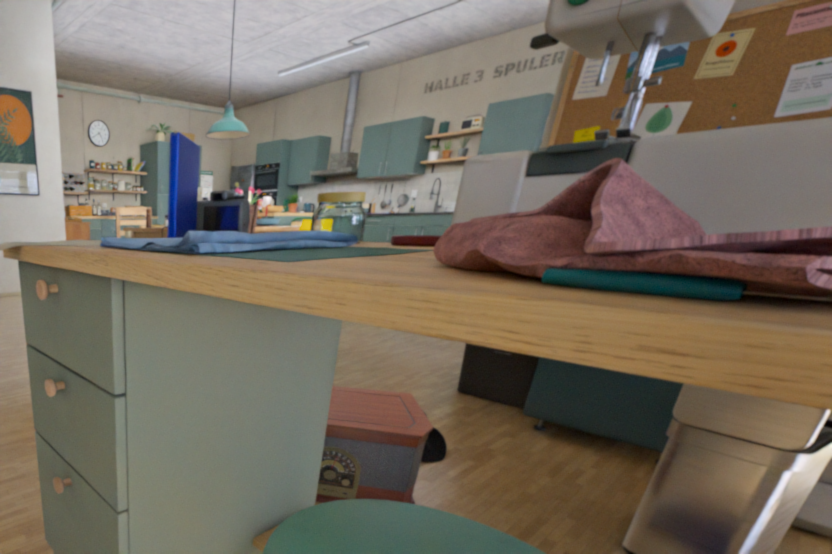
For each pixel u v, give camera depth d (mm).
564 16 334
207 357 680
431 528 497
